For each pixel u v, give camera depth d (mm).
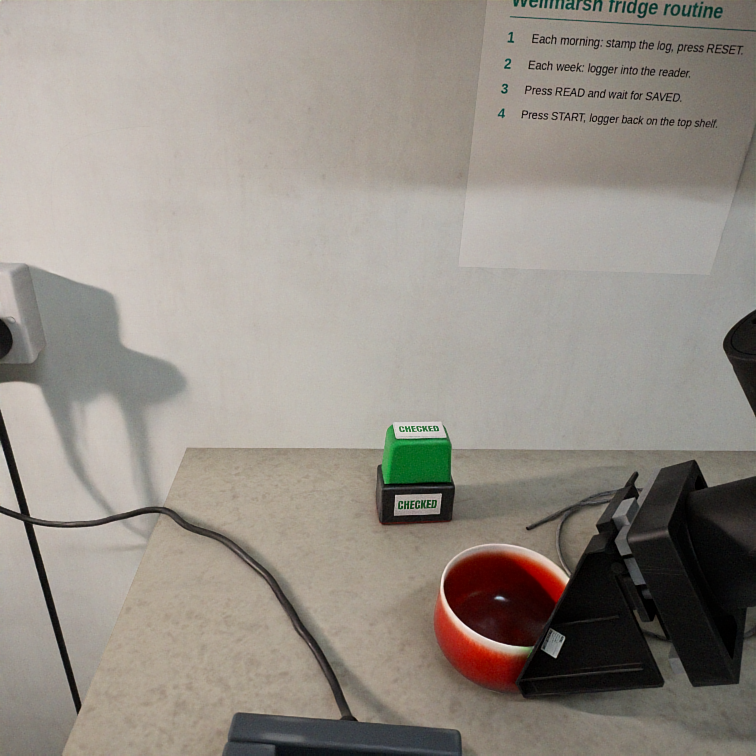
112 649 383
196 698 356
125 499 602
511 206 486
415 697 362
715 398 578
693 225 500
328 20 423
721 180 484
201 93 440
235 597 422
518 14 426
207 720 345
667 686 374
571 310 530
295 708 353
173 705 352
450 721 350
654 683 290
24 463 577
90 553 631
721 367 563
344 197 478
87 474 586
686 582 264
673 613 270
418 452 465
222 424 567
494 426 582
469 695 364
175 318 518
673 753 338
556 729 348
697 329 544
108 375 539
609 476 562
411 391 560
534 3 424
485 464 571
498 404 571
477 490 536
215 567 446
